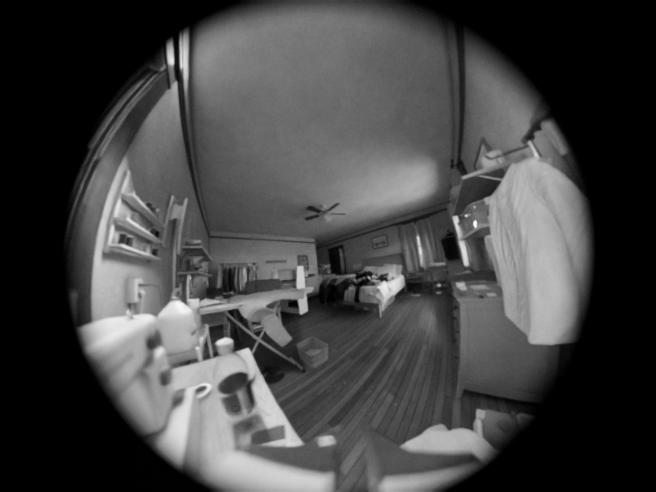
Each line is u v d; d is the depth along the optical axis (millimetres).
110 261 235
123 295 285
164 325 337
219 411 185
